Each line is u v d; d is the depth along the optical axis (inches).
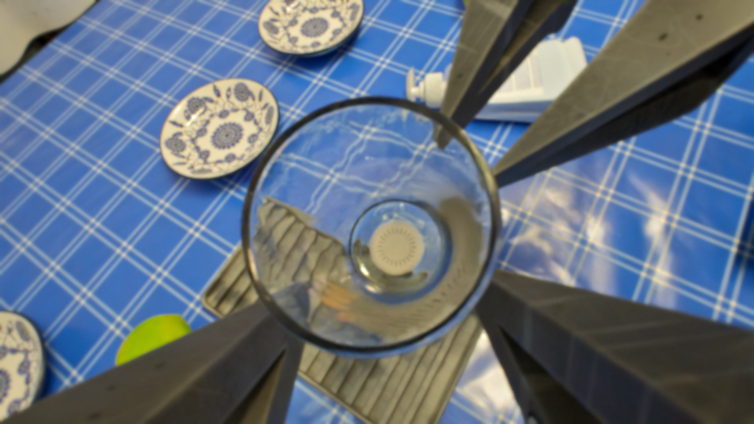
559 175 13.71
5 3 19.87
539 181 13.71
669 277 11.76
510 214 13.31
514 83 13.84
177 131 15.95
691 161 13.30
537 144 3.49
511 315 2.83
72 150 17.31
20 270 14.88
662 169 13.31
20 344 13.05
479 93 4.17
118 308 13.66
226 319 2.88
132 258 14.47
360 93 16.57
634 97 3.22
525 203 13.41
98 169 16.62
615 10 16.78
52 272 14.66
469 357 11.08
